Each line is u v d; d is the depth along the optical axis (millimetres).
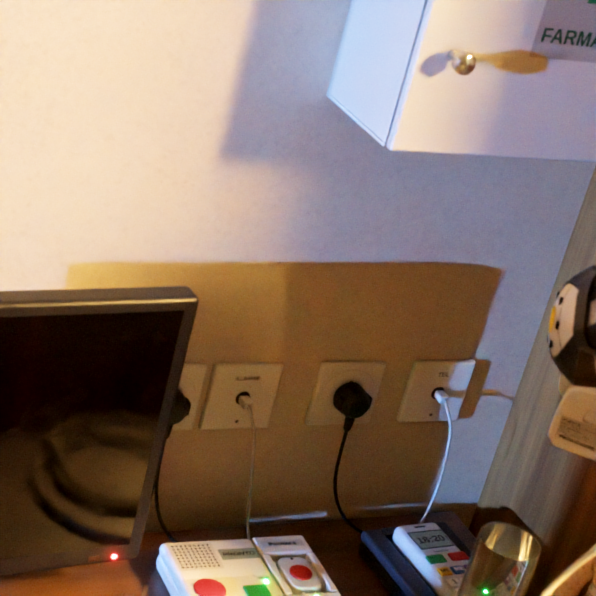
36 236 1494
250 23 1476
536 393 1836
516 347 1836
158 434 1508
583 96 1509
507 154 1505
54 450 1455
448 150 1473
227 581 1618
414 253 1700
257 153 1552
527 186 1719
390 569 1716
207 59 1476
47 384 1413
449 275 1737
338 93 1529
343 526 1823
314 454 1787
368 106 1479
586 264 1756
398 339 1753
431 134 1455
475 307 1777
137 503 1539
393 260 1693
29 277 1514
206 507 1759
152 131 1490
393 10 1440
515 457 1872
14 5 1370
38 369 1400
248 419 1707
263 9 1474
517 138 1501
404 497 1884
